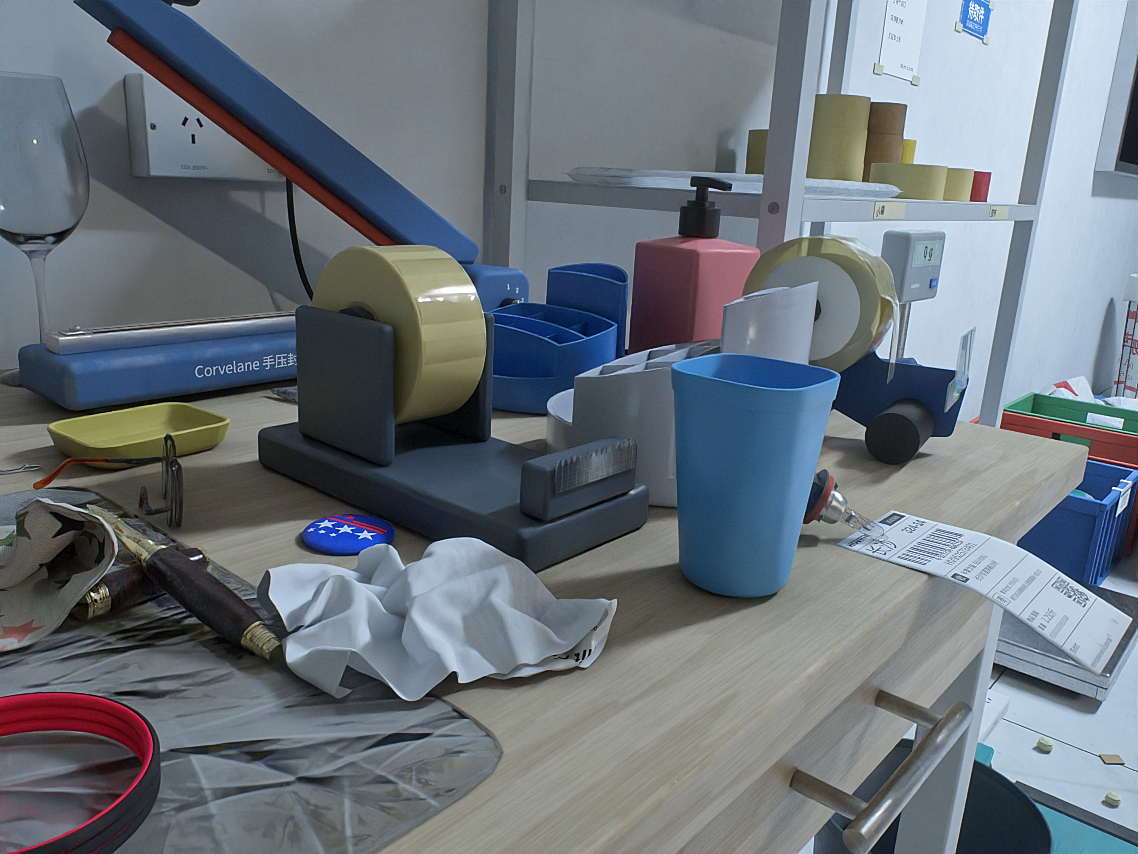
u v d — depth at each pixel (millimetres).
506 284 892
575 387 521
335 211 776
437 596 339
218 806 257
